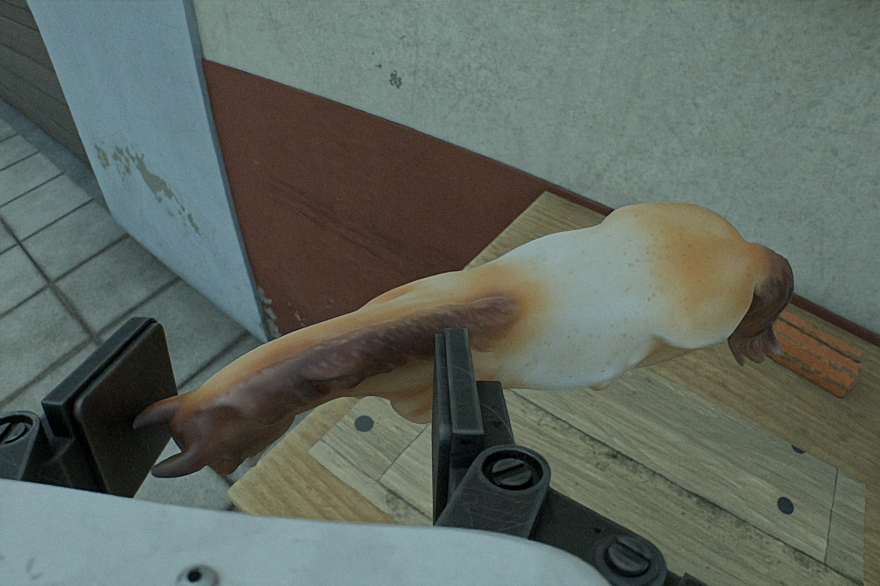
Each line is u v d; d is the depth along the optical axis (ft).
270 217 3.521
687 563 0.978
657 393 1.319
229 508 3.727
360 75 2.275
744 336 0.656
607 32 1.511
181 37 2.870
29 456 0.224
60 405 0.256
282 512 1.059
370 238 2.922
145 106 3.737
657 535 1.031
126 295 5.351
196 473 3.919
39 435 0.244
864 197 1.272
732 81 1.355
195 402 0.336
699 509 1.071
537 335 0.448
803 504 1.061
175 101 3.368
